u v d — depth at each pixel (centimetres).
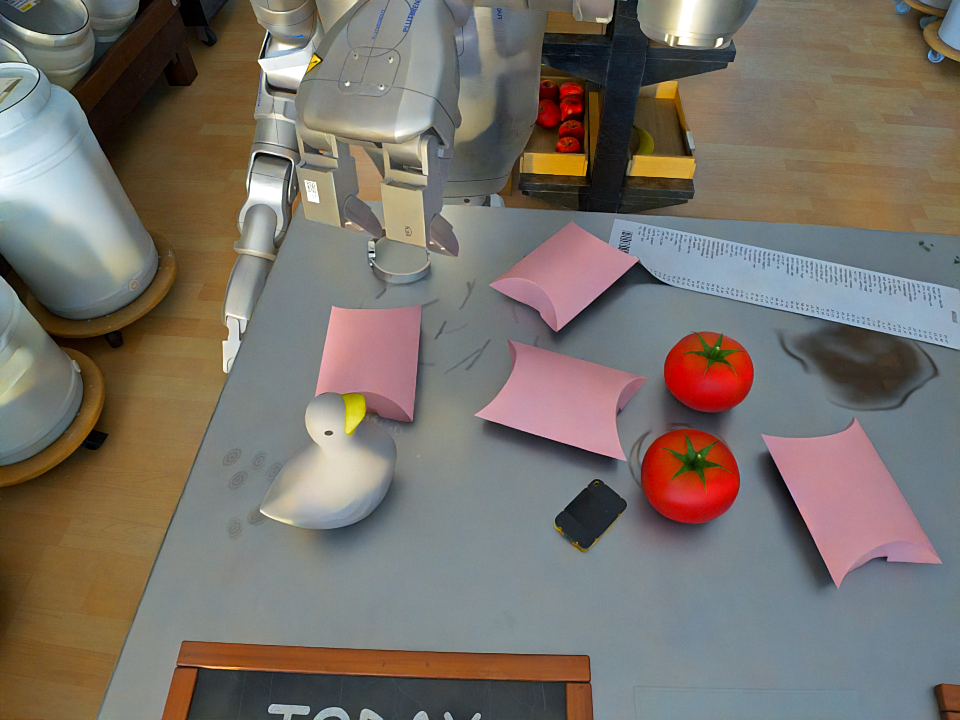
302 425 44.5
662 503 37.2
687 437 38.1
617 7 125.7
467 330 49.4
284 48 67.7
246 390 46.4
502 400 42.7
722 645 35.1
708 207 193.5
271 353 48.4
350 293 52.0
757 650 34.9
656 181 162.2
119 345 162.8
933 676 33.6
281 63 67.7
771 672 34.2
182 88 243.3
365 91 31.7
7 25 162.0
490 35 52.6
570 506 39.8
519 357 44.4
